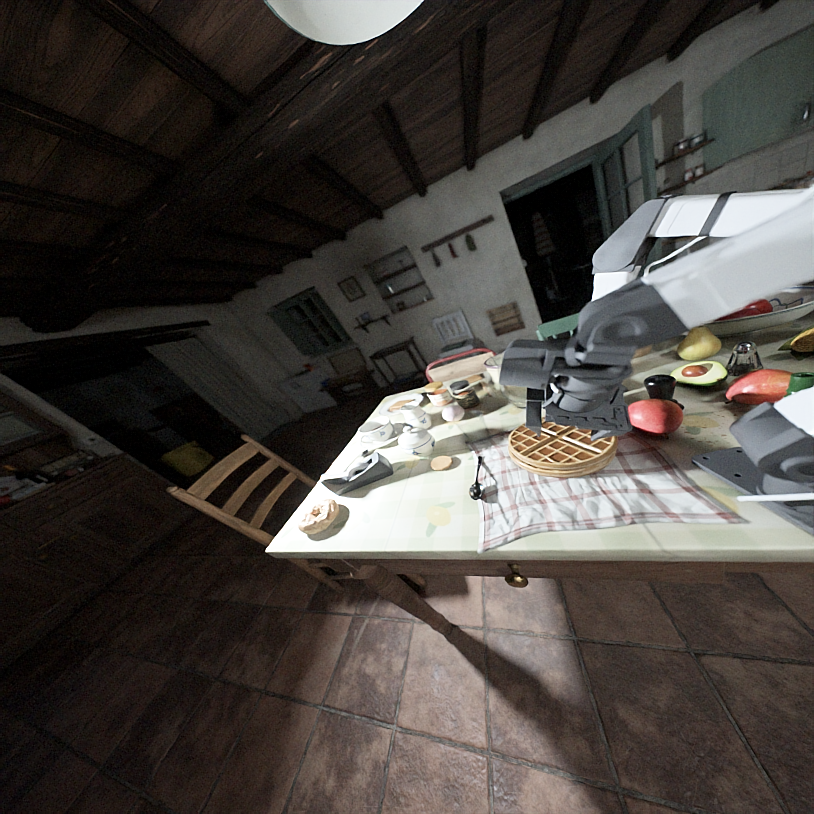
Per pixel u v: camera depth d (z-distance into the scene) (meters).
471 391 0.763
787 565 0.331
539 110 1.878
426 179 2.409
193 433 5.155
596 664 0.654
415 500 0.501
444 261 2.940
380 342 3.693
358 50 0.923
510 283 2.959
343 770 0.639
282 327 3.692
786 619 0.615
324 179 1.727
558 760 0.548
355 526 0.493
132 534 1.830
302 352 3.865
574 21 1.248
